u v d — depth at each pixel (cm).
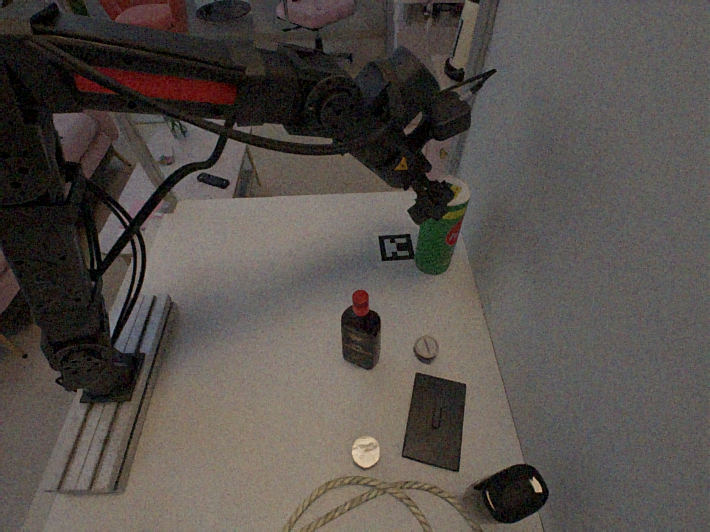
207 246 70.9
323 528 43.5
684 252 23.0
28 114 23.0
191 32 336.4
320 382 54.3
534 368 43.9
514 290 48.7
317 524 43.0
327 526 43.6
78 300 35.9
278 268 67.3
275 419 51.3
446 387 52.5
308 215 75.4
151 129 259.2
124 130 62.9
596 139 30.9
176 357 57.2
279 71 28.9
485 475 46.5
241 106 27.6
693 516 22.9
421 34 207.4
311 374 55.1
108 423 47.5
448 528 43.2
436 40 209.8
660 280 25.0
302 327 59.9
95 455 45.1
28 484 126.1
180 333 59.7
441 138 41.7
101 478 43.6
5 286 143.4
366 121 34.6
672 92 23.3
